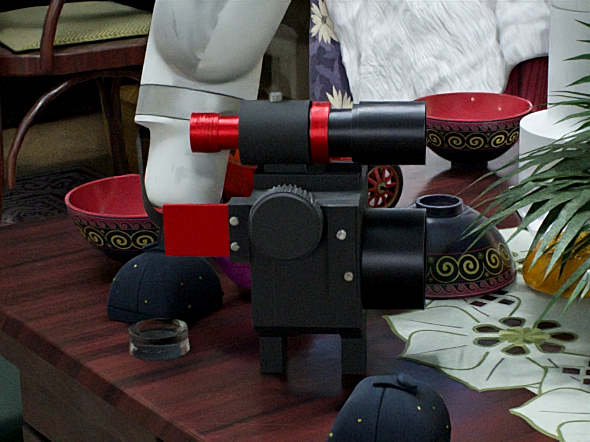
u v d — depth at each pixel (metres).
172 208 0.935
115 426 1.001
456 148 1.400
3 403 1.397
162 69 0.999
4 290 1.149
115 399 0.984
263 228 0.908
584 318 1.064
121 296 1.075
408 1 2.022
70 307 1.112
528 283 1.112
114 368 1.002
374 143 0.930
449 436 0.879
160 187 0.998
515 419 0.913
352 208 0.917
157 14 0.964
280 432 0.904
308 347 1.028
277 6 0.958
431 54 2.008
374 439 0.835
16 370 1.460
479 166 1.434
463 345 1.023
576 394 0.943
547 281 1.096
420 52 2.023
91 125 4.175
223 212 0.932
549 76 1.259
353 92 2.190
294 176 0.945
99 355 1.024
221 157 1.007
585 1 1.208
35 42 2.759
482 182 1.392
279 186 0.913
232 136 0.948
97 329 1.069
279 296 0.944
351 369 0.982
